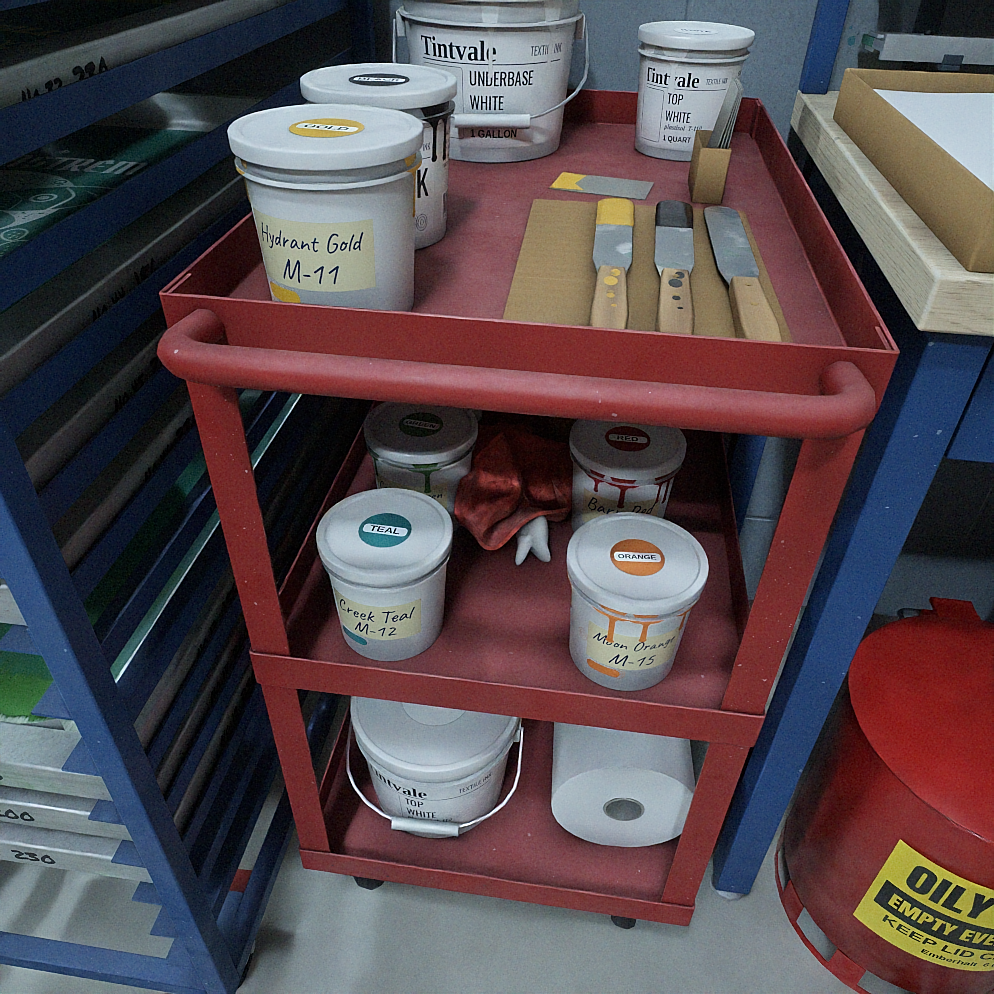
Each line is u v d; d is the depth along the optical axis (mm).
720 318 586
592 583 684
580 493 877
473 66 830
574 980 1017
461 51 824
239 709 903
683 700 744
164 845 677
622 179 854
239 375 454
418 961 1031
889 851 868
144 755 628
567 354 500
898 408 626
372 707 944
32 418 497
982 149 670
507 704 719
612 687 749
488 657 780
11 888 1094
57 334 526
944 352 587
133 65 564
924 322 558
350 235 512
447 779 899
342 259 521
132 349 636
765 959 1041
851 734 900
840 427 425
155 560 703
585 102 1033
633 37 1011
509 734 917
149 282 612
